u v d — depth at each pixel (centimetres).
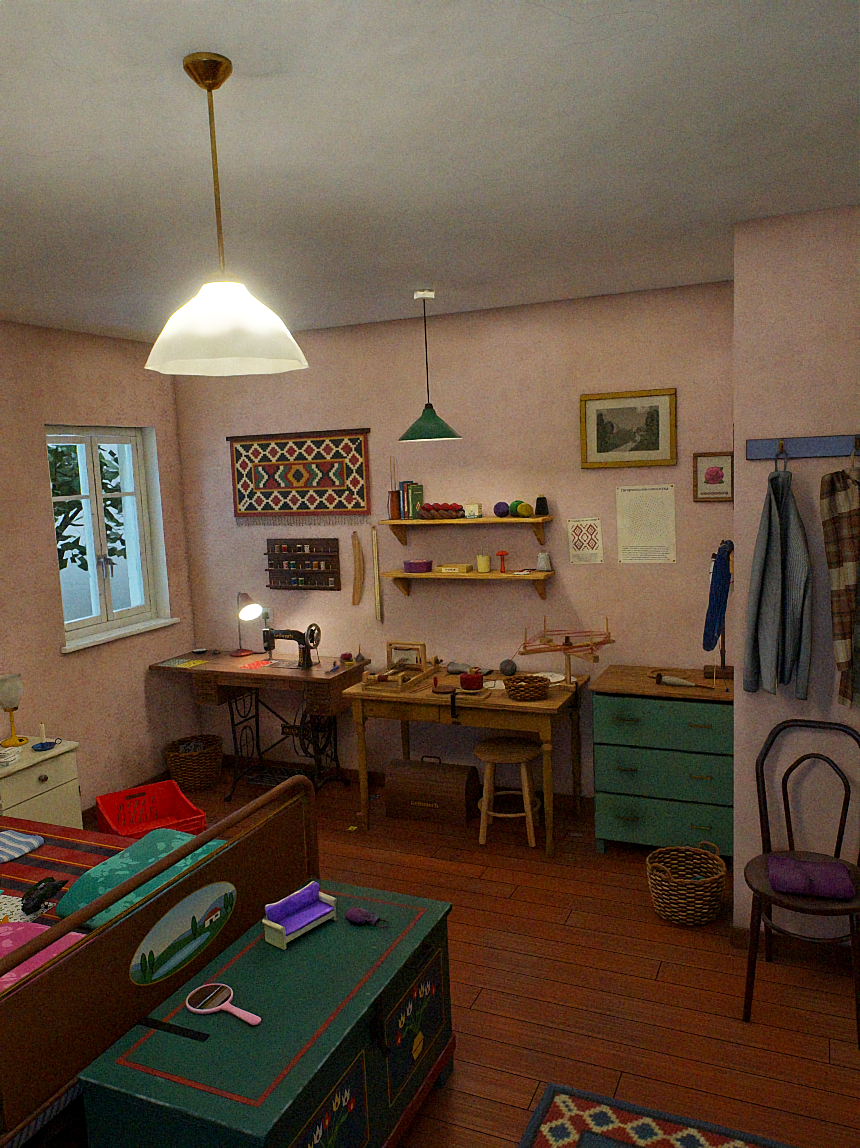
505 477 449.0
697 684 386.7
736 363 298.8
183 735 537.4
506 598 457.8
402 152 213.6
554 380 432.0
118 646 486.6
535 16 150.5
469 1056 272.3
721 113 197.6
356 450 481.0
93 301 379.2
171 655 526.5
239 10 144.3
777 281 290.2
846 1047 269.0
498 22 152.0
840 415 288.1
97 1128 193.3
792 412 293.8
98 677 473.4
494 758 408.8
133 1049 199.7
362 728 436.3
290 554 501.0
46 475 440.0
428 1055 248.9
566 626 446.6
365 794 441.0
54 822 396.2
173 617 527.7
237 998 217.1
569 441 433.1
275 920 243.0
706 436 406.7
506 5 146.4
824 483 281.6
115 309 399.6
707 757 379.3
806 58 171.4
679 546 418.4
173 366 176.3
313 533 500.2
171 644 526.4
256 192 239.6
